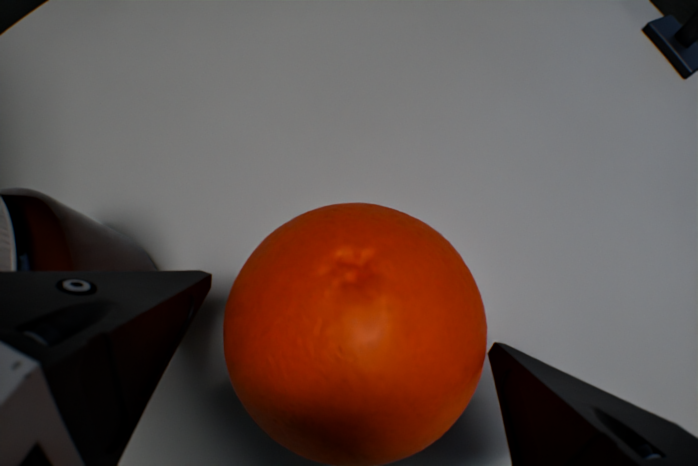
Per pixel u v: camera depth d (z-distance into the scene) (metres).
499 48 0.209
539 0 0.227
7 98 0.202
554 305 0.164
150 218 0.175
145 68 0.203
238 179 0.181
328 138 0.188
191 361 0.156
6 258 0.069
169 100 0.195
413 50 0.206
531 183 0.182
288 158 0.184
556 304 0.164
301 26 0.211
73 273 0.062
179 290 0.075
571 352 0.157
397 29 0.211
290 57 0.203
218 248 0.171
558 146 0.189
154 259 0.169
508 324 0.162
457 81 0.200
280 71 0.200
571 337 0.159
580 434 0.055
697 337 0.157
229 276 0.167
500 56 0.207
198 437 0.146
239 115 0.192
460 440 0.147
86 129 0.191
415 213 0.177
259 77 0.199
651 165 0.188
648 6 0.240
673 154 0.192
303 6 0.217
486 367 0.156
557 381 0.075
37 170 0.183
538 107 0.196
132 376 0.056
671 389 0.149
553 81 0.203
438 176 0.182
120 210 0.176
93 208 0.176
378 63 0.202
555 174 0.184
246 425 0.148
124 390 0.054
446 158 0.185
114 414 0.052
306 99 0.195
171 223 0.174
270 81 0.198
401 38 0.209
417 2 0.220
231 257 0.170
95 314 0.052
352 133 0.189
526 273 0.169
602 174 0.185
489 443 0.146
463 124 0.191
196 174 0.182
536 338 0.160
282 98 0.195
